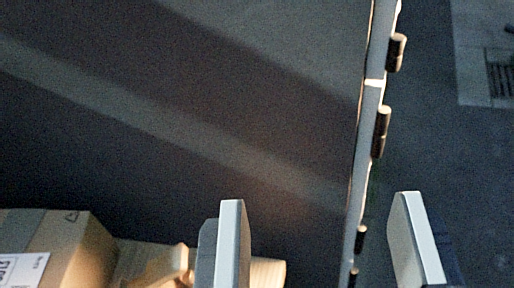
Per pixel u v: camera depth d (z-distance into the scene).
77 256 0.463
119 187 0.529
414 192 0.120
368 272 1.619
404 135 2.084
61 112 0.434
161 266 0.459
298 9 0.306
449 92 2.285
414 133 2.091
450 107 2.208
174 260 0.449
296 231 0.547
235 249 0.109
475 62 2.451
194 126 0.420
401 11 2.823
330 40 0.321
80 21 0.343
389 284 1.587
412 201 0.117
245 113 0.395
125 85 0.391
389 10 0.308
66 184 0.543
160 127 0.429
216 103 0.391
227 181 0.484
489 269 1.618
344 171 0.439
